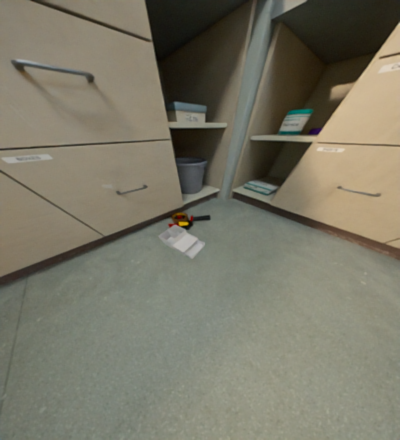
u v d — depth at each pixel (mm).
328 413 229
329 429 217
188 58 494
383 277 434
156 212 598
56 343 310
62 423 225
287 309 361
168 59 553
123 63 245
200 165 619
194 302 379
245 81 431
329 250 533
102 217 442
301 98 626
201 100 563
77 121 259
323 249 538
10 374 271
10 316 357
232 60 407
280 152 906
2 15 162
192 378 263
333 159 413
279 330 324
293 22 337
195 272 459
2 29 167
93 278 446
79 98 242
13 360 288
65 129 257
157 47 487
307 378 261
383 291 397
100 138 299
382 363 276
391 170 346
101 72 237
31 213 315
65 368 277
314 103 659
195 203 842
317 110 667
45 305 379
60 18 184
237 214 769
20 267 386
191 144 784
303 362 279
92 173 336
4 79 188
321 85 610
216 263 489
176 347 301
